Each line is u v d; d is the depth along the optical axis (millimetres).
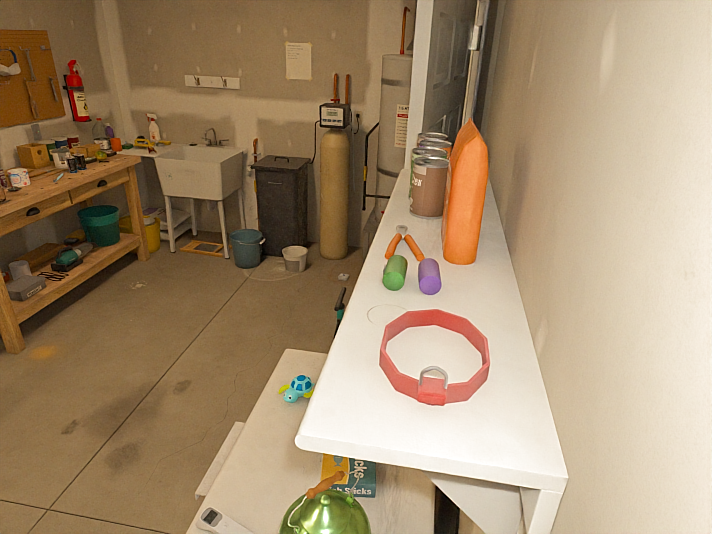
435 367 453
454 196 737
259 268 4072
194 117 4308
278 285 3811
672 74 295
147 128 4431
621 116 372
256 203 4564
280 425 1313
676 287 263
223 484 1136
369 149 4158
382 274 730
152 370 2808
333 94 3964
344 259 4300
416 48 1303
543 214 599
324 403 470
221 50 4018
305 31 3842
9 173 2931
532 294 612
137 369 2811
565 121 541
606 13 436
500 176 1048
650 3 340
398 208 1015
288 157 4239
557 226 526
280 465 1192
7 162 3304
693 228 252
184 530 1920
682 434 241
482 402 480
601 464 337
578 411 396
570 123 519
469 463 412
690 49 276
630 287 321
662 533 250
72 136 3708
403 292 681
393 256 719
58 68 3649
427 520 1071
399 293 678
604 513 324
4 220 2720
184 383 2716
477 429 446
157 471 2170
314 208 4483
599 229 393
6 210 2662
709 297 231
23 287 2996
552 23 671
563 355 453
